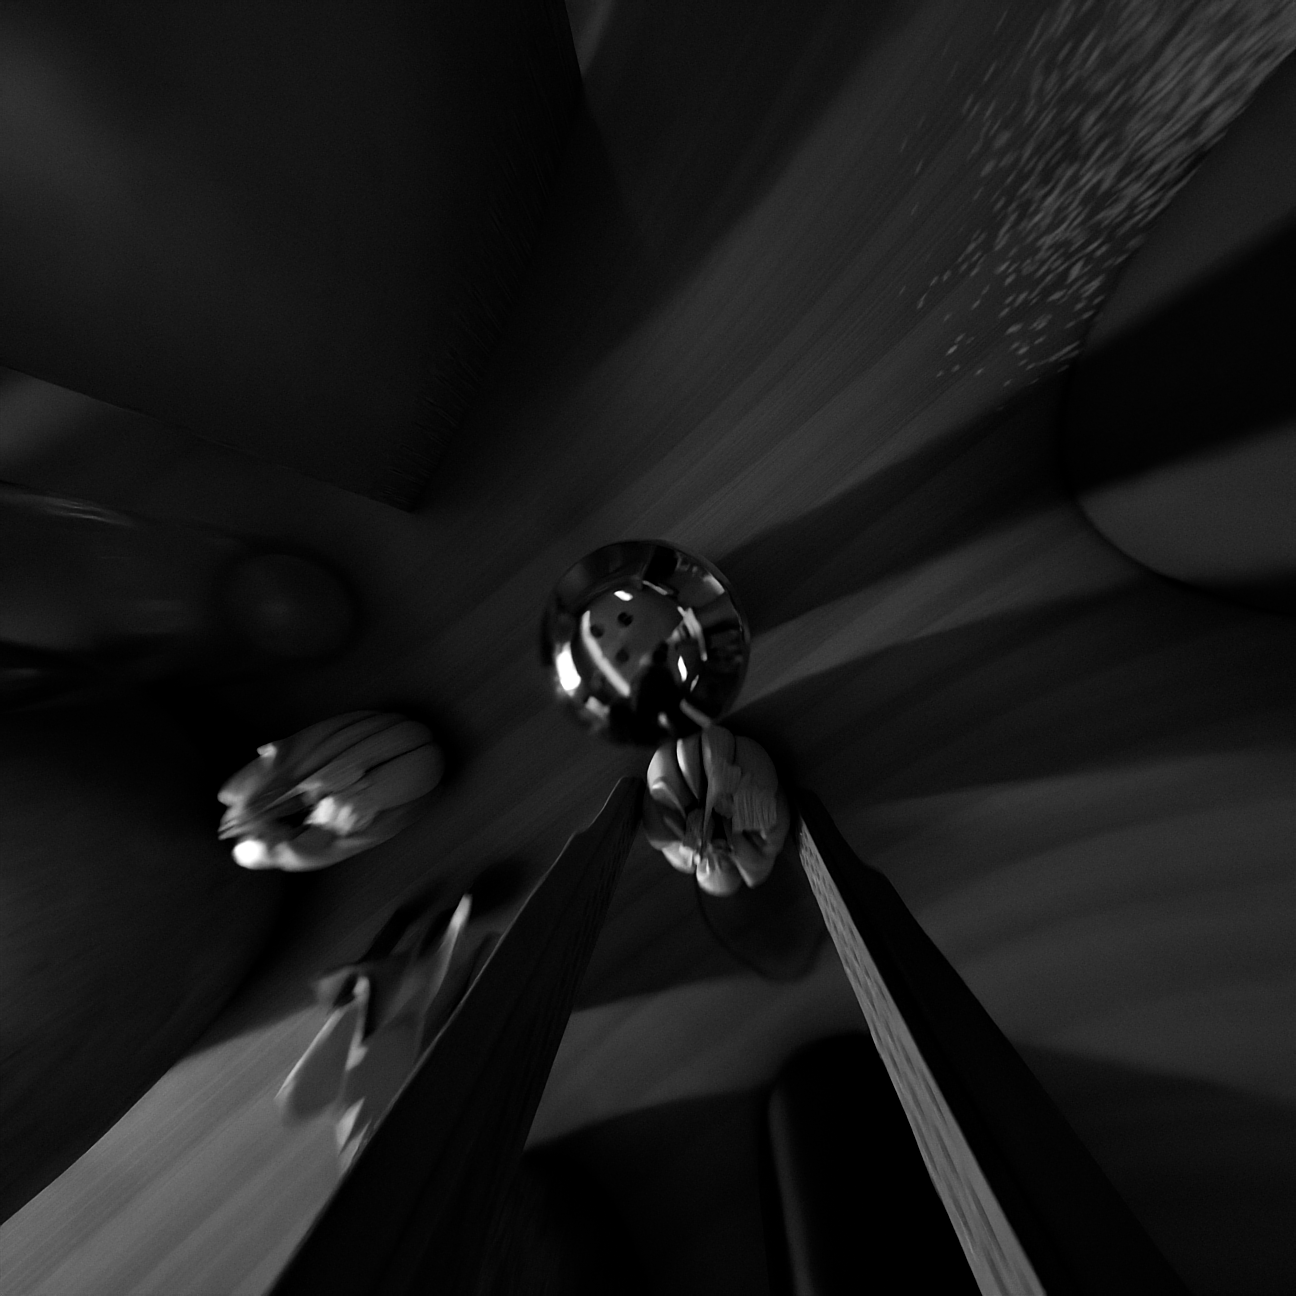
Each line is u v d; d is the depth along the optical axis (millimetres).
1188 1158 116
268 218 81
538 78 101
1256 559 88
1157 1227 119
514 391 119
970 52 97
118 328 78
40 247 72
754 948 129
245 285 82
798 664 115
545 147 106
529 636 128
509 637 130
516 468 122
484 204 101
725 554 114
